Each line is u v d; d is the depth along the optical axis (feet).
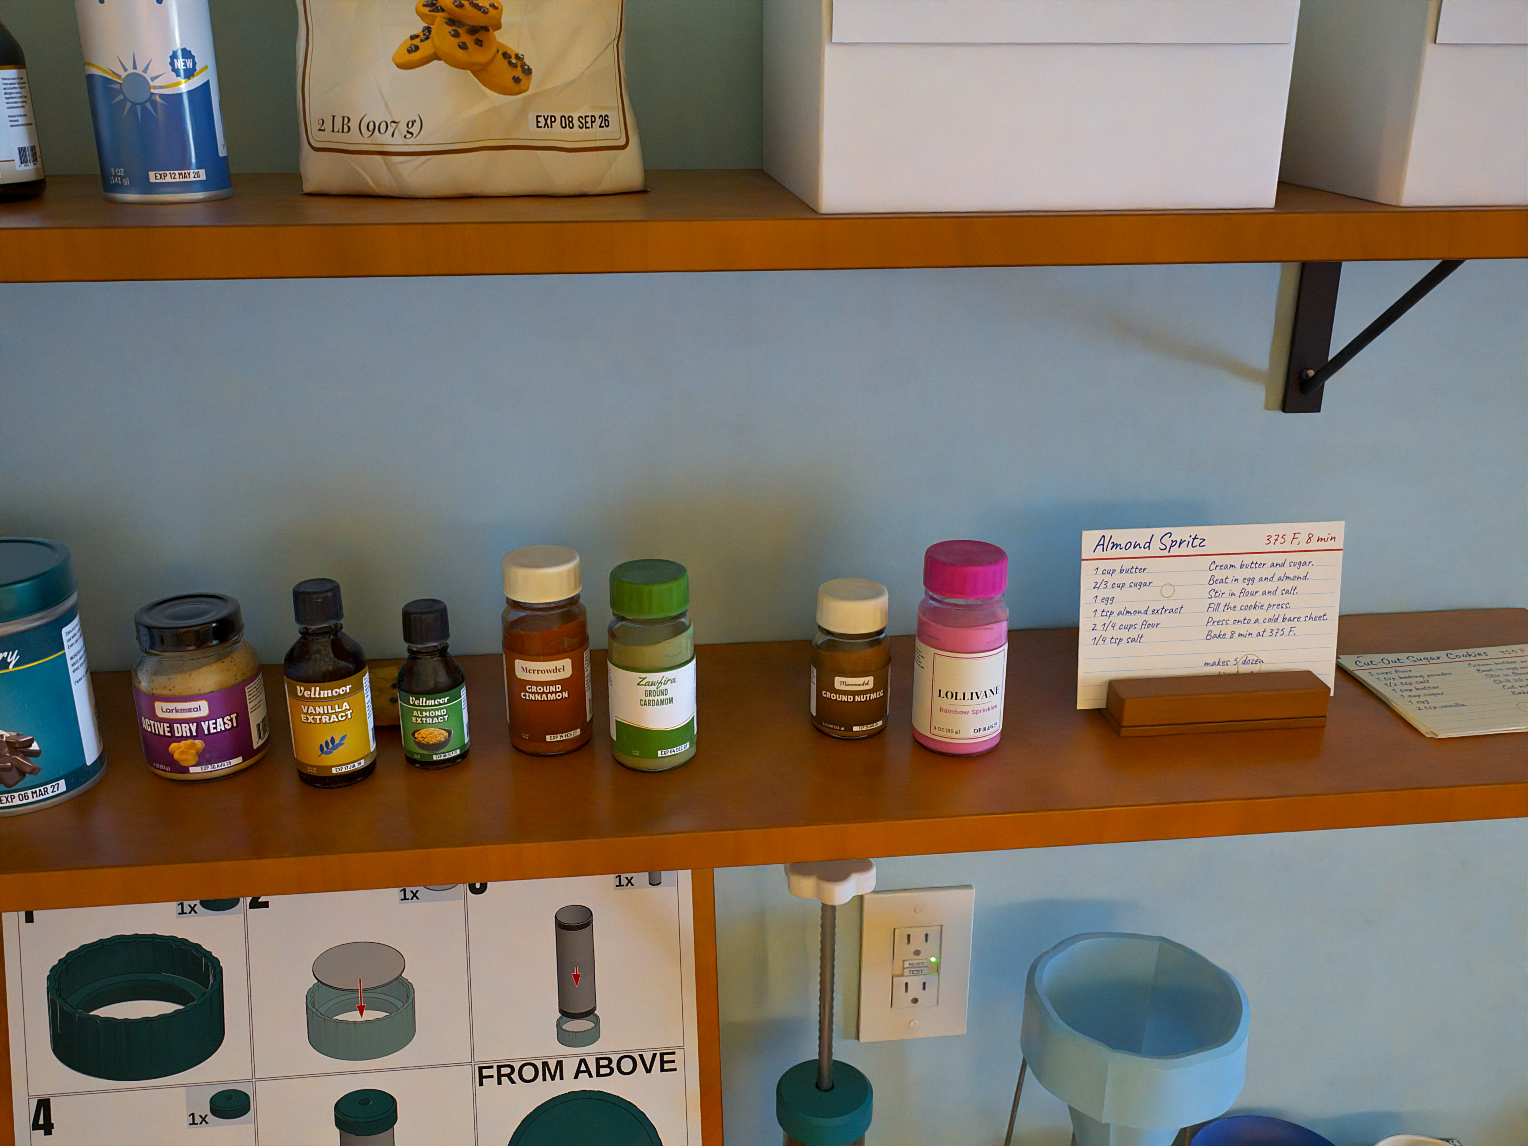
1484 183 2.092
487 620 2.918
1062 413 2.904
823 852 2.327
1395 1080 3.654
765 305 2.755
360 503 2.800
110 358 2.646
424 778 2.445
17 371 2.635
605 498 2.855
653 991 3.021
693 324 2.751
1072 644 2.985
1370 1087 3.653
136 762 2.496
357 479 2.782
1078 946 3.080
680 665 2.400
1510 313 2.942
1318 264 2.835
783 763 2.498
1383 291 2.892
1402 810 2.432
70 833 2.275
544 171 2.175
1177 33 1.957
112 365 2.651
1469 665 2.859
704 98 2.606
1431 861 3.419
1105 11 1.936
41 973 2.880
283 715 2.668
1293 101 2.385
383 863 2.239
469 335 2.709
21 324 2.607
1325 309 2.871
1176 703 2.579
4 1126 2.900
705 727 2.626
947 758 2.516
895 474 2.909
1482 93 2.044
